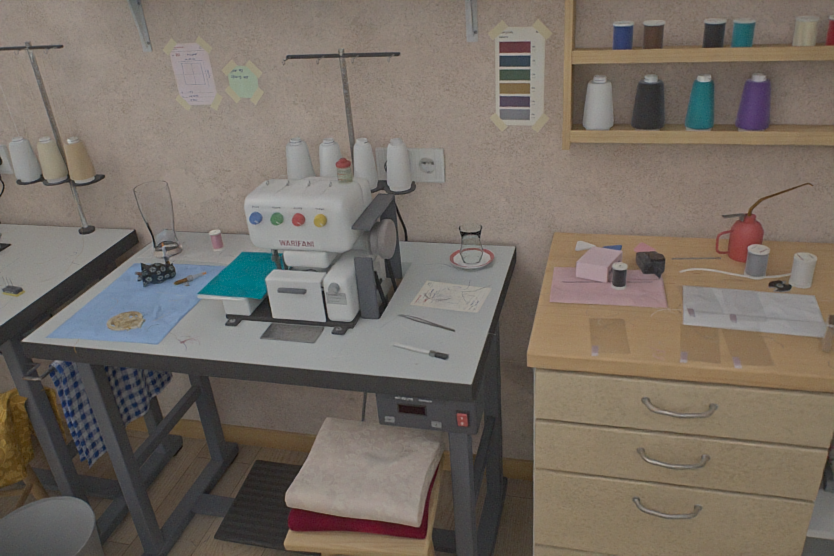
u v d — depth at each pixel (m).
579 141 1.490
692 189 1.574
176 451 2.284
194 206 1.930
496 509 1.936
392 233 1.455
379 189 1.640
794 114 1.449
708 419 1.225
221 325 1.488
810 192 1.514
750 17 1.386
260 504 1.950
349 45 1.613
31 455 1.792
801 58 1.313
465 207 1.731
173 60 1.738
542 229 1.708
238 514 1.927
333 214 1.361
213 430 2.128
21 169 1.852
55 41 1.795
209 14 1.660
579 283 1.446
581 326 1.311
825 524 1.324
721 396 1.197
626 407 1.256
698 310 1.328
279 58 1.669
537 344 1.271
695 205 1.589
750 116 1.399
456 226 1.762
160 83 1.778
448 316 1.454
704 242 1.572
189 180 1.894
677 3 1.407
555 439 1.329
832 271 1.420
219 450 2.164
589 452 1.323
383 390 1.304
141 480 1.798
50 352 1.482
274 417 2.236
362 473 1.393
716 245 1.483
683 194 1.584
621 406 1.257
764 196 1.542
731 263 1.479
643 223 1.639
